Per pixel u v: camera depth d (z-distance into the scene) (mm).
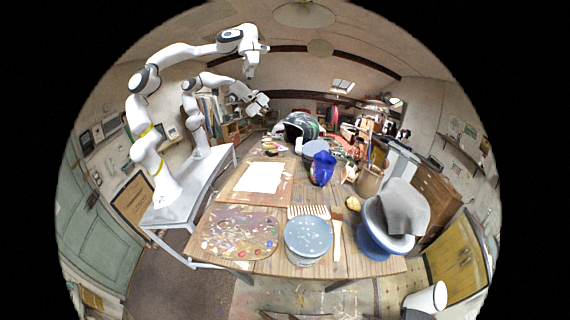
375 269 275
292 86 2607
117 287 472
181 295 797
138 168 893
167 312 648
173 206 517
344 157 743
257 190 495
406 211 166
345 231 368
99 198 365
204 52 165
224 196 482
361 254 311
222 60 1107
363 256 306
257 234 368
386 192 203
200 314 715
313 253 234
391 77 836
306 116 647
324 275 285
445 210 560
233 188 514
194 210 521
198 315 705
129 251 811
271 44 853
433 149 776
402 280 772
